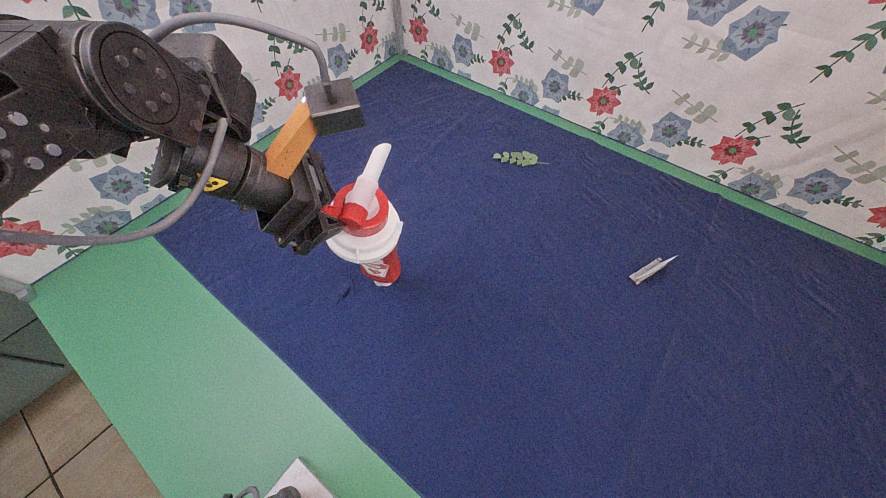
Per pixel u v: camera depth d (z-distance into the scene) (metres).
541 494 0.473
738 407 0.538
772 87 0.629
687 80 0.703
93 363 0.567
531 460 0.495
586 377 0.561
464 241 0.712
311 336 0.595
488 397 0.542
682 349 0.589
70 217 0.640
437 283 0.656
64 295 0.635
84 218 0.659
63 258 0.665
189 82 0.212
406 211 0.756
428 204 0.767
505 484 0.479
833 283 0.664
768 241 0.720
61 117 0.154
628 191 0.797
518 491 0.474
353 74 1.030
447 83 1.043
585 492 0.475
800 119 0.637
